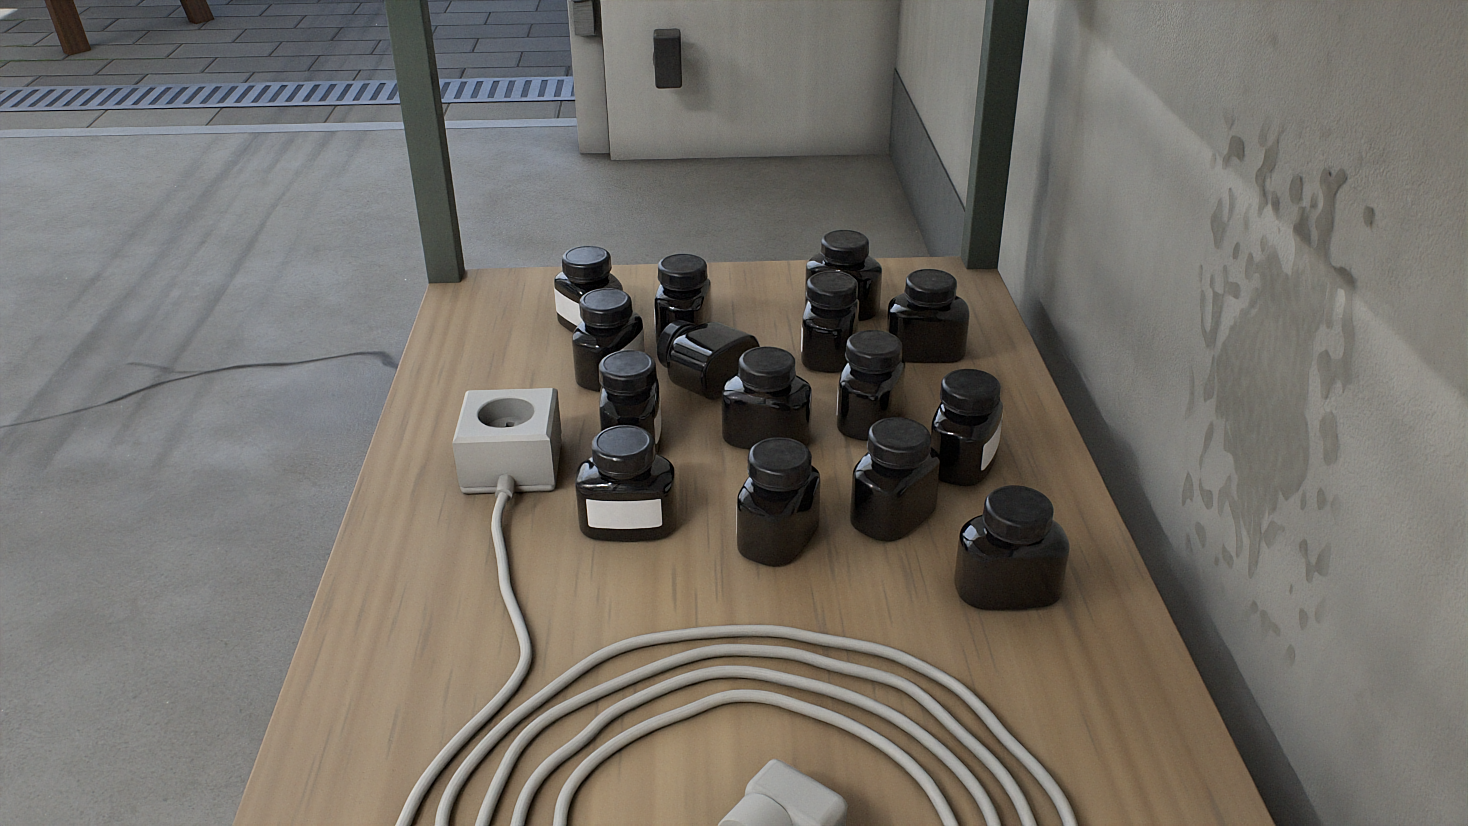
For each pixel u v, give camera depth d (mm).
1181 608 852
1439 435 551
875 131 1989
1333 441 640
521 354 1037
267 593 1114
